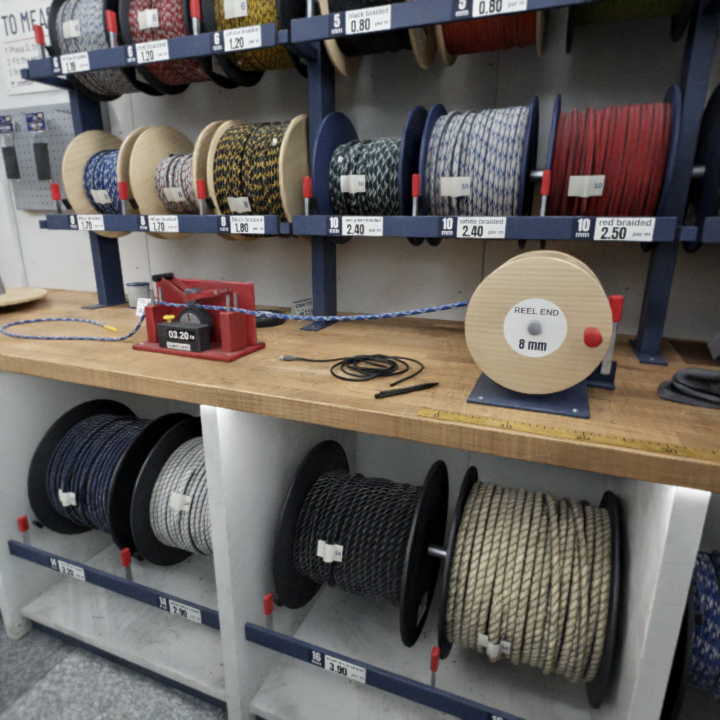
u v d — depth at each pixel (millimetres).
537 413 753
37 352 1074
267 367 975
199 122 1558
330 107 1224
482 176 999
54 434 1421
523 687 1213
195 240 1680
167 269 1756
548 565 946
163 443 1308
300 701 1176
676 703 830
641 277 1216
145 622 1402
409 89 1303
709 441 662
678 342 1174
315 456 1221
